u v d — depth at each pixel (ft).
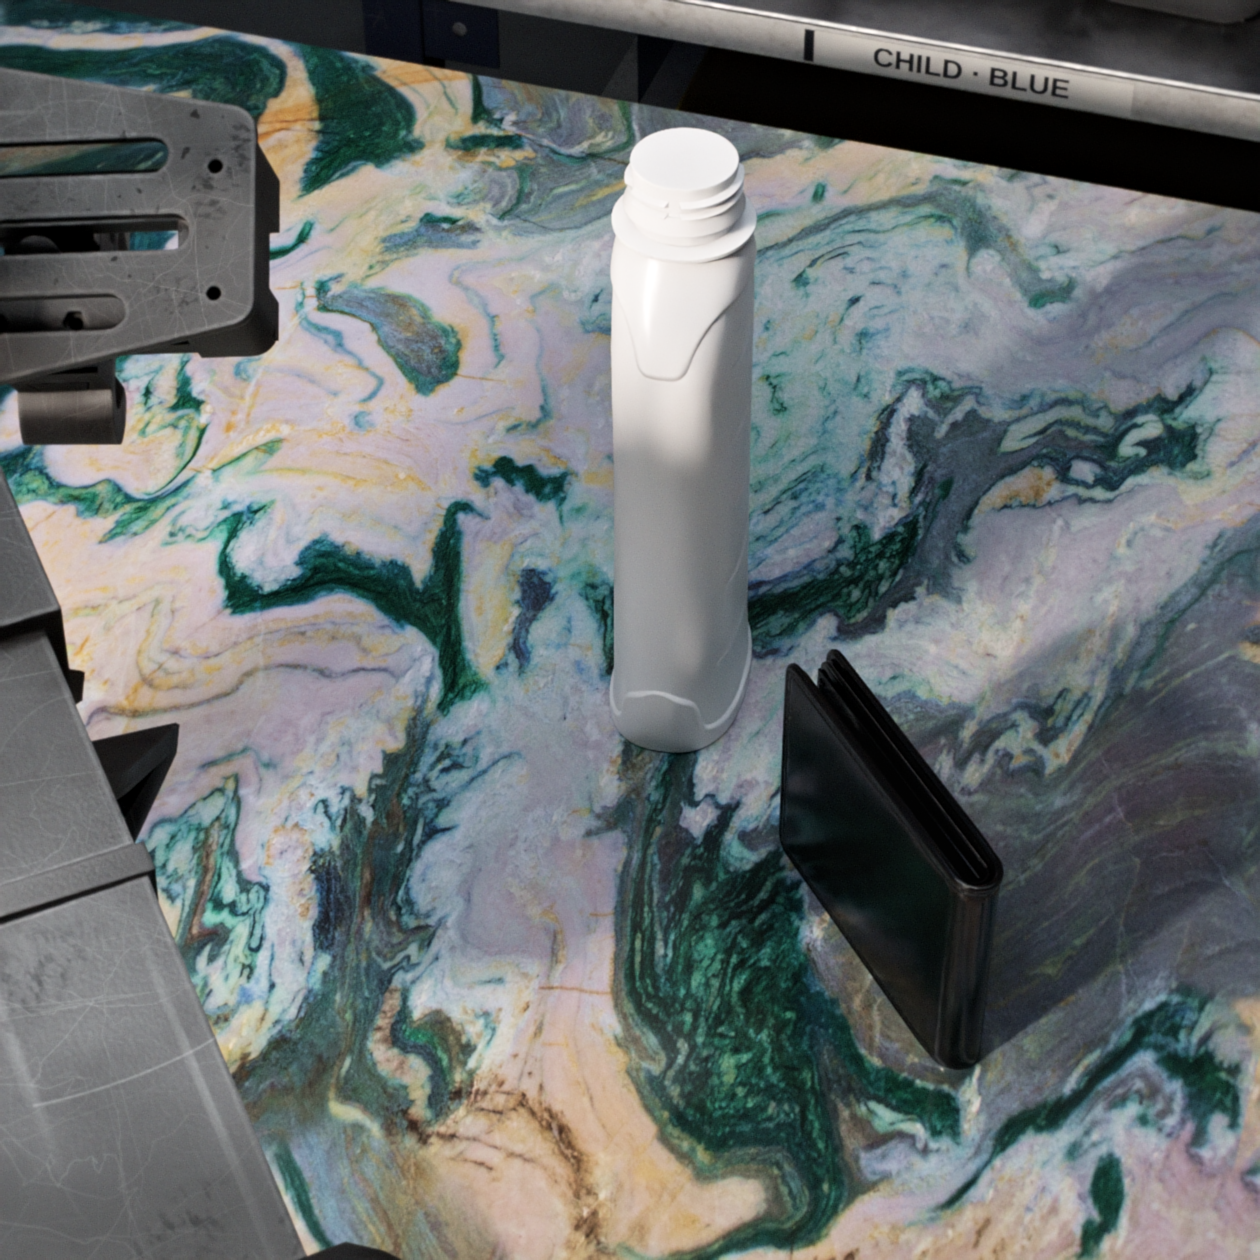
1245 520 3.854
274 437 3.987
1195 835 3.465
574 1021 3.276
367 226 4.323
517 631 3.717
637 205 3.139
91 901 1.220
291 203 4.365
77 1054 1.178
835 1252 3.058
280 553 3.823
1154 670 3.659
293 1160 3.146
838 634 3.709
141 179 1.874
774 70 7.513
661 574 3.375
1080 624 3.718
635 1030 3.266
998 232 4.301
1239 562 3.797
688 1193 3.112
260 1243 1.135
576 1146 3.156
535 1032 3.265
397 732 3.594
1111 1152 3.145
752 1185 3.119
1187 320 4.152
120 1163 1.151
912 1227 3.080
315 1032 3.268
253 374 4.083
